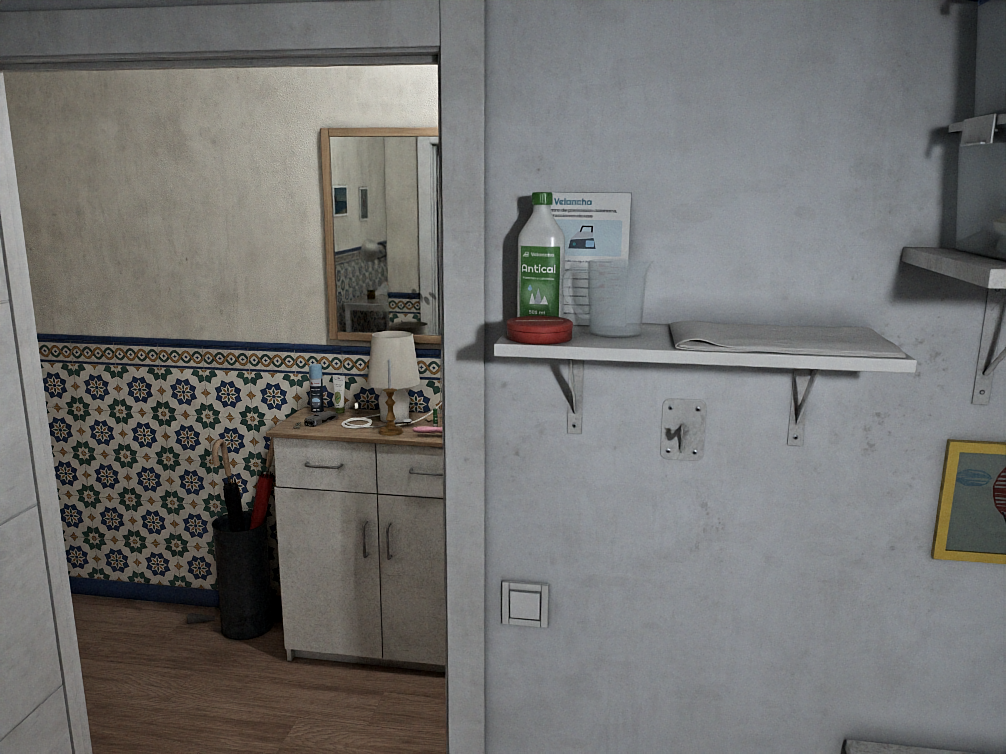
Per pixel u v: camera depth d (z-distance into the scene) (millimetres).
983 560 1315
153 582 3652
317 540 3051
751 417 1336
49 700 1655
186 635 3393
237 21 1312
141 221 3259
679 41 1222
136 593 3669
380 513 2982
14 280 1557
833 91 1204
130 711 2905
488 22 1260
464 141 1297
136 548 3625
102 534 3637
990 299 1232
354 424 3071
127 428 3489
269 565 3532
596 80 1254
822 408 1313
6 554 1521
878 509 1337
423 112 2978
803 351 1094
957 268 1019
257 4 1301
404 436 2932
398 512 2969
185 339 3346
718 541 1394
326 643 3151
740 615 1419
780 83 1213
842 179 1229
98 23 1350
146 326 3363
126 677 3104
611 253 1290
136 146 3189
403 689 3044
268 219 3170
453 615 1499
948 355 1263
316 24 1293
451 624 1504
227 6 1309
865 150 1215
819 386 1306
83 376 3466
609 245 1290
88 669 3152
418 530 2973
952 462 1286
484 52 1263
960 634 1363
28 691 1593
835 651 1406
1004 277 922
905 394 1287
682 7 1211
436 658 3086
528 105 1279
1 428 1497
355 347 3228
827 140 1220
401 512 2967
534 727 1539
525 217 1320
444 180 1317
